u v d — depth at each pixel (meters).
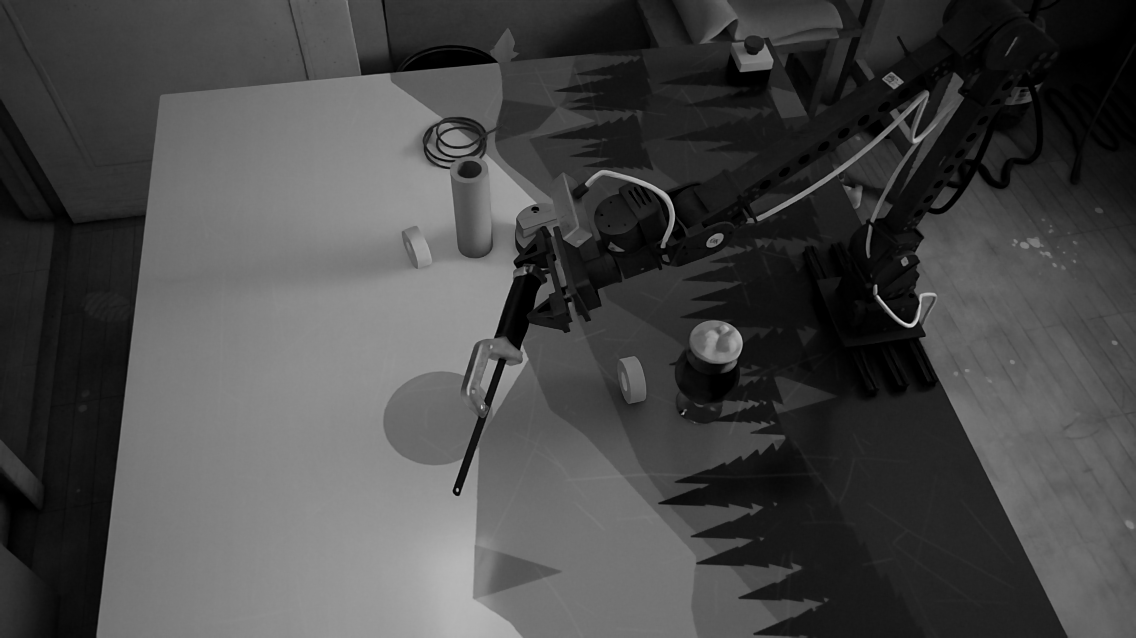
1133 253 2.751
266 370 1.449
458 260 1.591
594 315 1.528
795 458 1.378
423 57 2.619
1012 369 2.491
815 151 1.099
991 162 2.971
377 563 1.266
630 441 1.388
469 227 1.533
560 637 1.212
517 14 2.676
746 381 1.457
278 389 1.428
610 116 1.821
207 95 1.830
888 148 2.999
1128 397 2.446
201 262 1.576
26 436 2.302
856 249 1.384
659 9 2.663
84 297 2.563
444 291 1.550
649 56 1.935
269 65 2.411
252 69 2.411
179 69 2.370
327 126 1.785
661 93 1.865
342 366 1.456
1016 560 1.290
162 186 1.679
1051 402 2.432
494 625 1.219
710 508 1.326
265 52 2.378
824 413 1.426
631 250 1.080
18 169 2.560
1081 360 2.514
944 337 2.550
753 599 1.248
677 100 1.854
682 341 1.500
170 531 1.287
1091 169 2.962
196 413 1.400
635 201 1.064
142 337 1.480
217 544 1.277
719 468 1.365
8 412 2.341
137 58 2.322
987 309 2.612
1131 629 2.077
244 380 1.437
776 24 2.563
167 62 2.347
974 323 2.581
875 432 1.408
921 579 1.271
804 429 1.408
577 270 1.104
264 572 1.255
